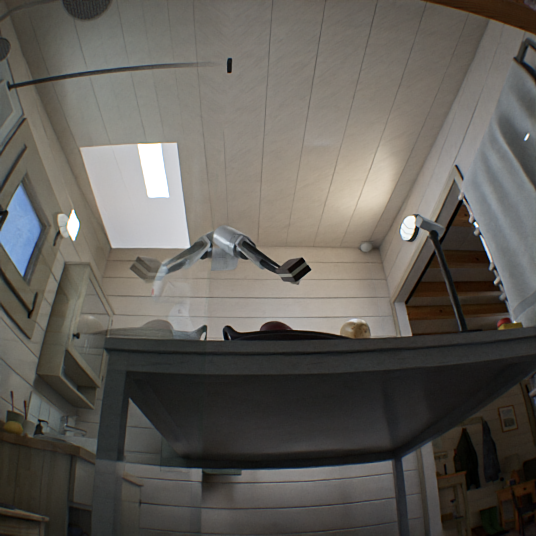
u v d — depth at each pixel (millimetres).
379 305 2525
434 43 1340
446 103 1624
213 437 1301
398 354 748
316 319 2447
